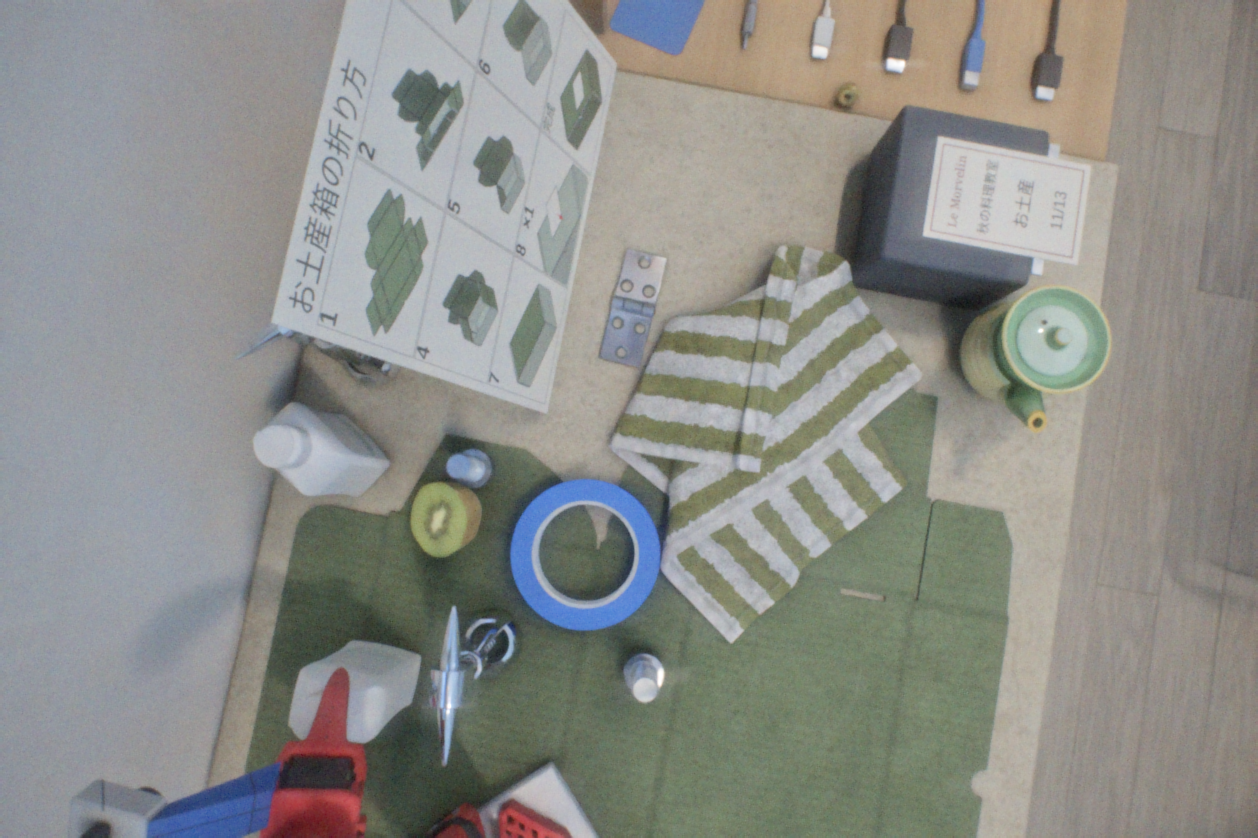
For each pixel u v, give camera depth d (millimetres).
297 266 355
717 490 551
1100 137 621
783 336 545
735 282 589
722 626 563
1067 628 1341
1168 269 1392
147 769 487
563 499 552
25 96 307
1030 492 579
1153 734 1329
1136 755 1326
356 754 400
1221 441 1369
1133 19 1427
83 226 350
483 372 487
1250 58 1423
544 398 552
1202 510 1360
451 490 528
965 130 522
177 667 500
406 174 407
